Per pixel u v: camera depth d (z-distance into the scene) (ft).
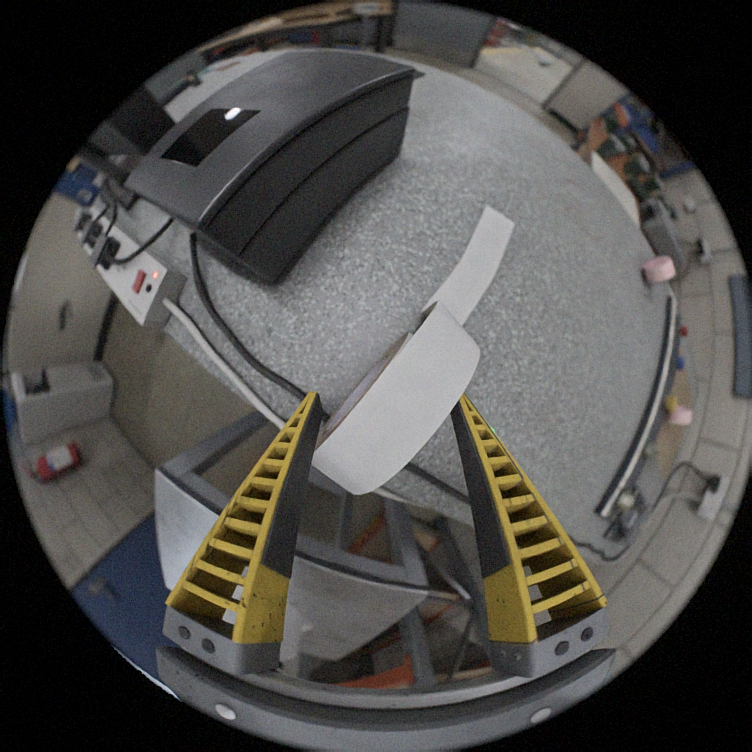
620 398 0.756
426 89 0.550
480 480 0.259
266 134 0.221
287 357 0.653
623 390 0.753
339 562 0.864
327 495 3.959
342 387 0.671
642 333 0.739
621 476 0.764
